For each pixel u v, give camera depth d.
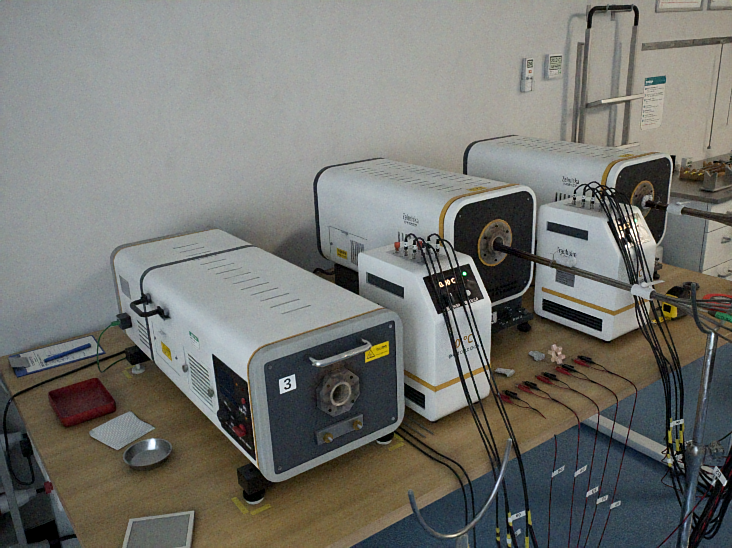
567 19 3.294
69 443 1.596
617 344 1.965
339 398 1.345
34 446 1.640
